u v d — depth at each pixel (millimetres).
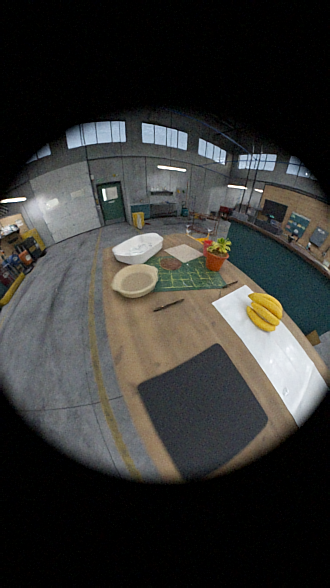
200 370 255
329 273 461
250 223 1257
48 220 2837
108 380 761
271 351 263
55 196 2372
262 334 312
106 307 400
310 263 621
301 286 841
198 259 639
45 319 1110
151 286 413
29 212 2079
